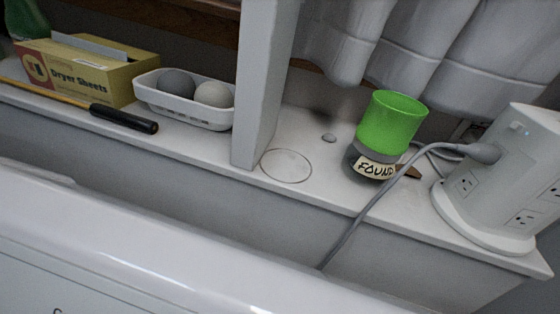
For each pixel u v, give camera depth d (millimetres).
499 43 333
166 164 406
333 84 540
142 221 156
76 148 444
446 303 423
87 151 441
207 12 486
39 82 432
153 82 452
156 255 139
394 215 351
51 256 136
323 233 402
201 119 417
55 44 426
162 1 520
